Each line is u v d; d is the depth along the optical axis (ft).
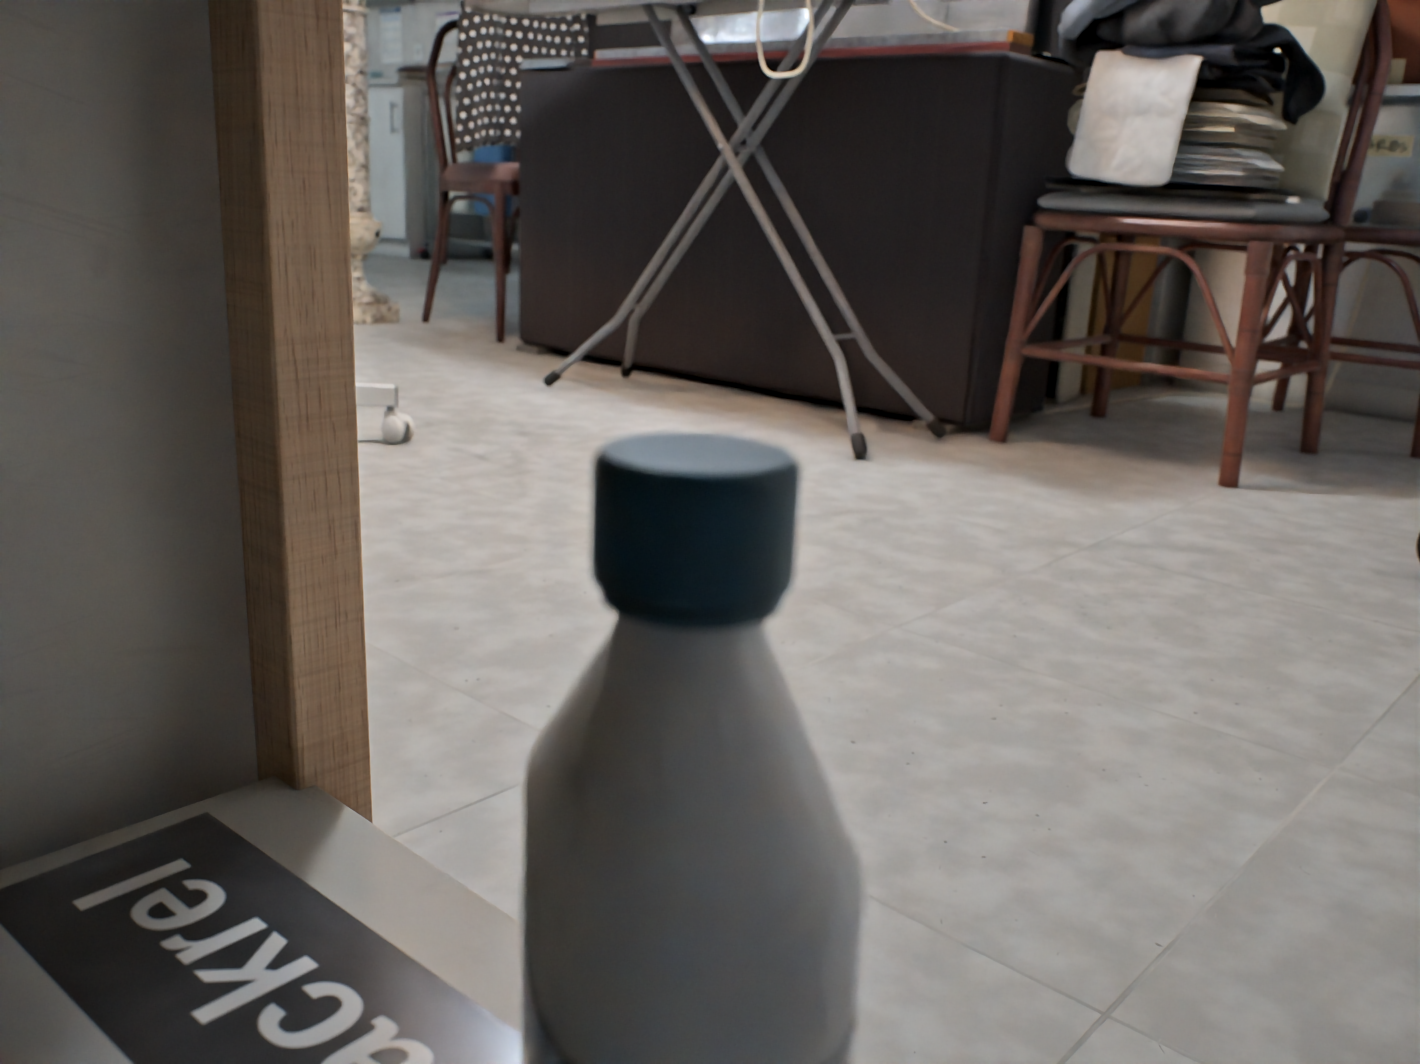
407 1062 1.048
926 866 2.811
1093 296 9.502
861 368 8.213
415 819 2.910
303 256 1.637
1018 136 7.439
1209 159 6.610
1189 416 8.956
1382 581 5.152
